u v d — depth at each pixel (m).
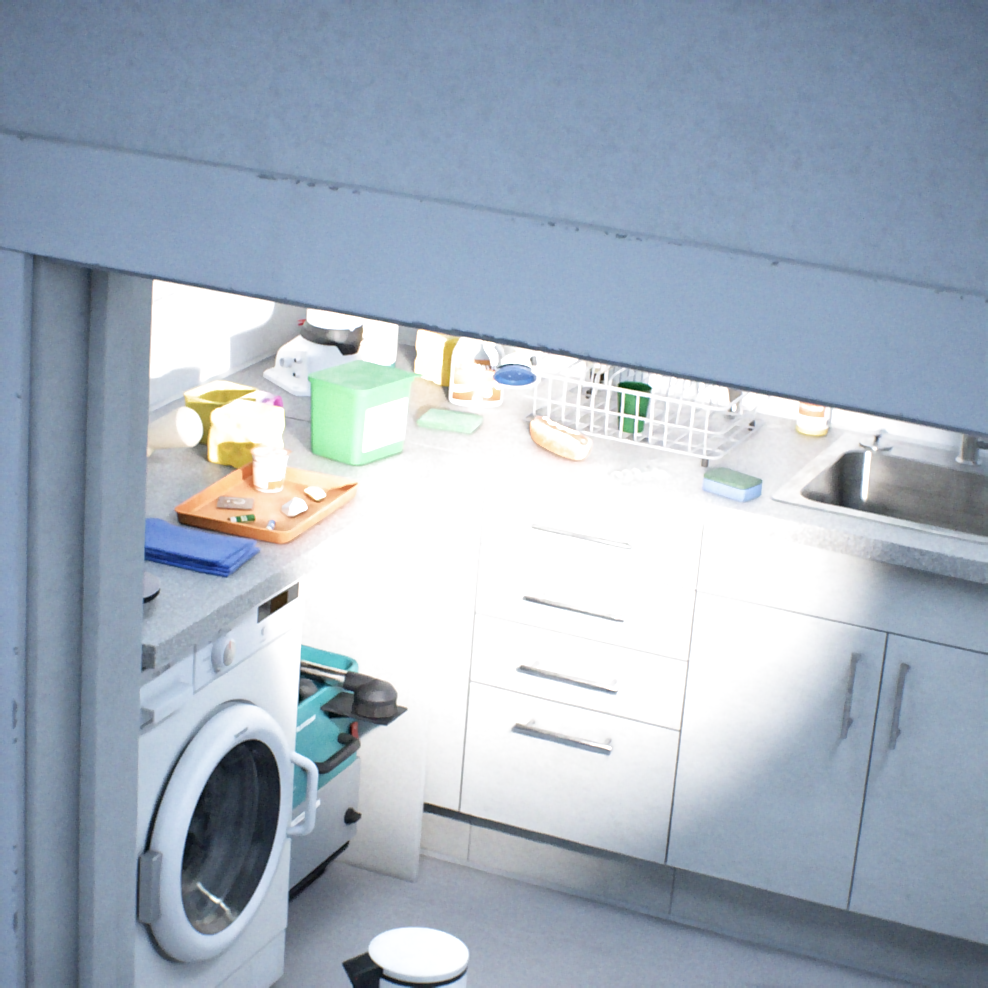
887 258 1.196
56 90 1.361
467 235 1.270
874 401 1.205
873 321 1.194
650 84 1.221
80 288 1.434
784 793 4.811
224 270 1.333
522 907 5.074
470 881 5.165
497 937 4.950
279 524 4.403
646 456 4.916
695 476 4.821
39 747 1.492
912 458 5.019
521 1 1.237
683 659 4.824
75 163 1.354
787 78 1.192
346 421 4.715
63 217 1.366
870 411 1.220
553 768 5.005
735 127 1.209
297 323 5.500
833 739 4.739
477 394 5.130
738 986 4.825
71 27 1.346
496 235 1.263
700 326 1.232
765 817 4.841
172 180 1.332
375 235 1.291
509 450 4.891
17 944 1.523
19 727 1.478
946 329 1.181
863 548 4.570
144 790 4.069
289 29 1.293
